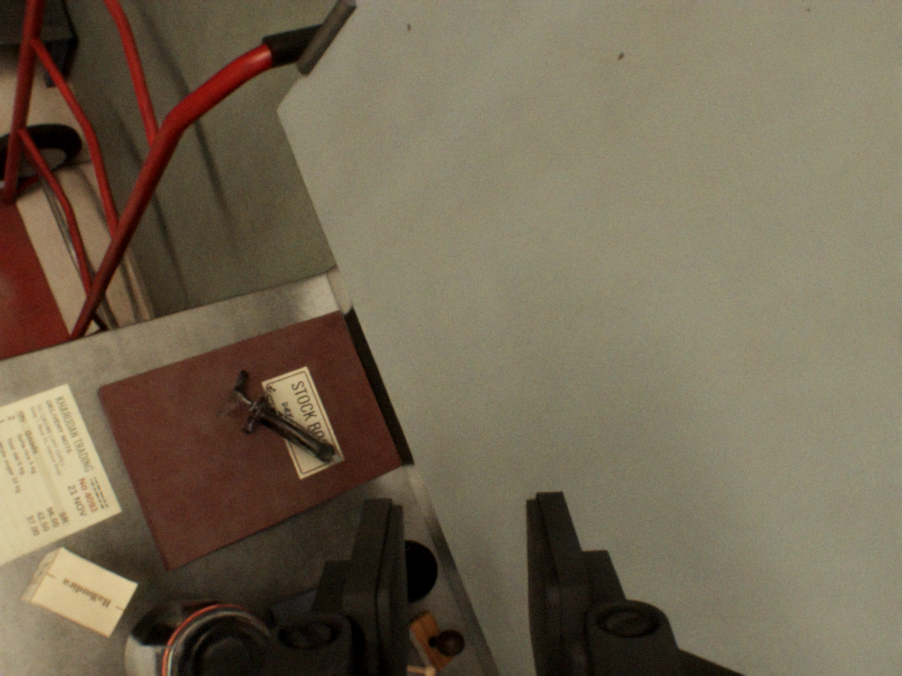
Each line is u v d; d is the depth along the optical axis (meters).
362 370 1.048
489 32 0.315
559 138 0.301
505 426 0.375
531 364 0.349
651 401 0.301
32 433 0.866
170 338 0.964
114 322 1.804
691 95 0.253
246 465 0.945
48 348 0.896
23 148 1.553
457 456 0.414
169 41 1.373
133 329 0.946
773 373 0.256
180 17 1.312
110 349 0.928
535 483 0.369
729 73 0.240
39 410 0.875
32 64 1.288
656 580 0.324
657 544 0.318
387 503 0.163
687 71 0.251
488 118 0.329
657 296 0.285
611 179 0.287
